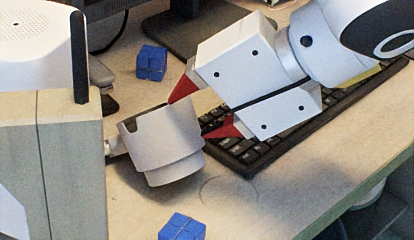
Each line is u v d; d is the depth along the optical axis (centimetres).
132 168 82.7
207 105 95.0
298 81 64.8
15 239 71.6
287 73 64.5
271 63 65.2
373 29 50.6
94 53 104.3
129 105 93.9
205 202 78.4
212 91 98.0
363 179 83.4
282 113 69.5
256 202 78.9
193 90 70.1
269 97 67.1
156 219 75.6
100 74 89.3
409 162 168.0
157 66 97.6
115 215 75.7
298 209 78.3
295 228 75.6
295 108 68.9
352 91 97.4
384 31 50.7
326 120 92.1
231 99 68.8
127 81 99.0
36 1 65.2
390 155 87.8
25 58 56.1
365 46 52.4
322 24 61.1
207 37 109.2
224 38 66.5
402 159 90.4
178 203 78.0
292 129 88.2
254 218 76.6
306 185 81.9
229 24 113.5
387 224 167.1
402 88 101.9
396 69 104.6
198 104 95.0
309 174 83.7
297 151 87.4
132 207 77.0
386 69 104.0
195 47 106.3
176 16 114.8
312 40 61.6
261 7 122.2
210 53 66.4
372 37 51.3
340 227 115.5
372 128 92.6
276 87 67.2
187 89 70.1
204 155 85.6
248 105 68.6
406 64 107.0
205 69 66.4
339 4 51.4
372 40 51.5
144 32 111.2
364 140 90.2
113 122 90.3
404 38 52.6
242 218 76.5
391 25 50.2
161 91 97.2
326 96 96.0
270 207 78.3
